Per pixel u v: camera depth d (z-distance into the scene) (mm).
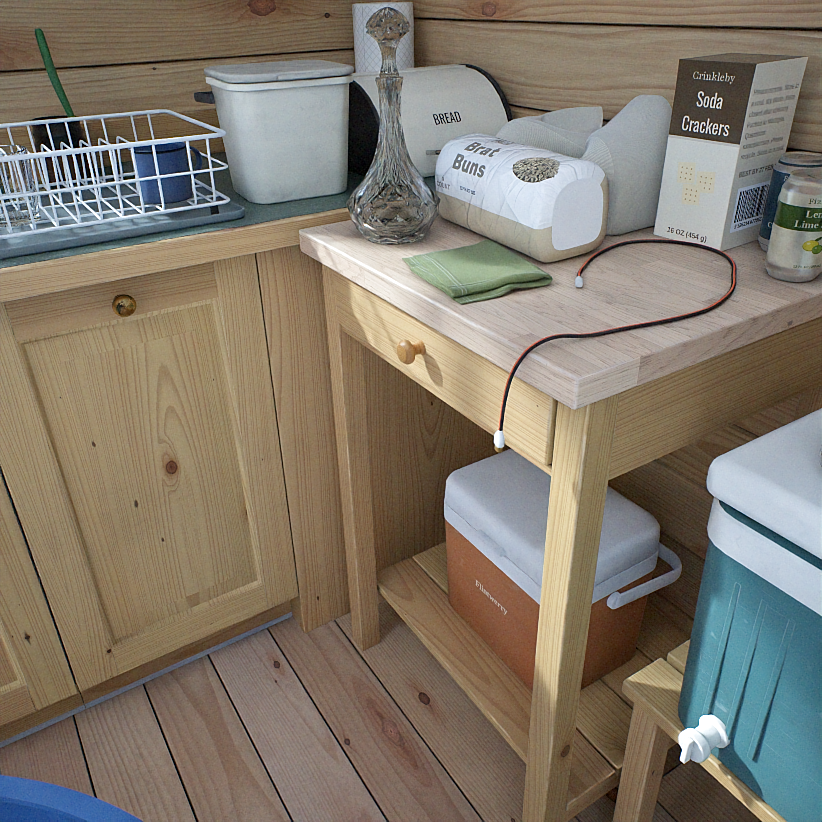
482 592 1328
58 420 1146
